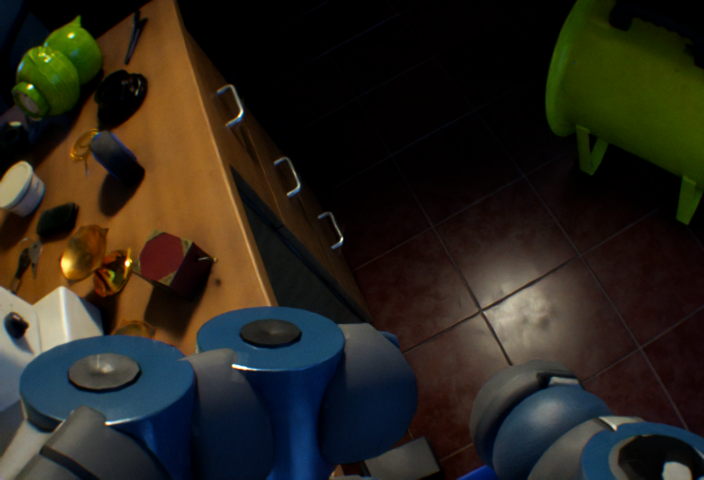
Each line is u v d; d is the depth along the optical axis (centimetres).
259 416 7.7
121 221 75.6
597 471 7.9
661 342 118.4
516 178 147.7
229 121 98.0
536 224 140.5
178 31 91.6
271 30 206.5
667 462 7.8
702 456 8.0
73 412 6.0
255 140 114.8
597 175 140.6
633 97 108.3
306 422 8.2
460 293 139.3
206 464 7.1
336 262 130.1
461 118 161.5
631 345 120.6
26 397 6.3
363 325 9.6
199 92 82.1
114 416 6.3
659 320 120.6
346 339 8.9
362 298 138.0
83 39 87.0
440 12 183.0
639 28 107.7
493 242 142.2
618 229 132.9
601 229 134.4
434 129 162.6
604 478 7.7
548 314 130.1
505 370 11.5
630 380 117.5
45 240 80.0
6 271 80.7
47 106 86.0
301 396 8.0
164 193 75.0
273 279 107.3
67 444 5.5
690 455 7.9
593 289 128.9
